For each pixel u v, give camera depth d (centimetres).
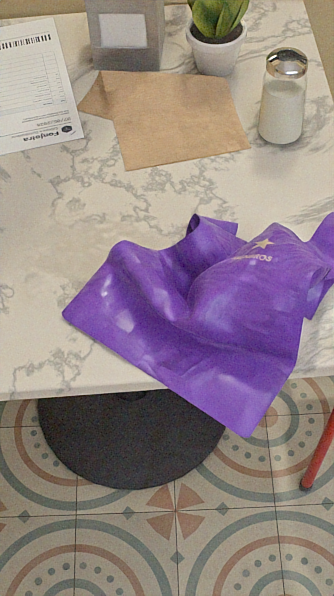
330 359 87.0
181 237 97.7
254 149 105.9
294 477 155.9
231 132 107.7
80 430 160.7
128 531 151.0
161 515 152.6
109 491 155.8
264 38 119.5
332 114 109.3
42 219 100.3
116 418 160.5
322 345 88.0
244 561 146.8
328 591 142.9
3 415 166.3
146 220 99.5
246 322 82.5
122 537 150.4
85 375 87.1
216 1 103.0
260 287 81.1
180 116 109.5
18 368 87.9
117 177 103.9
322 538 148.6
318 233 94.5
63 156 106.6
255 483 155.5
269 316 81.2
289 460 158.0
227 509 152.7
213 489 155.2
